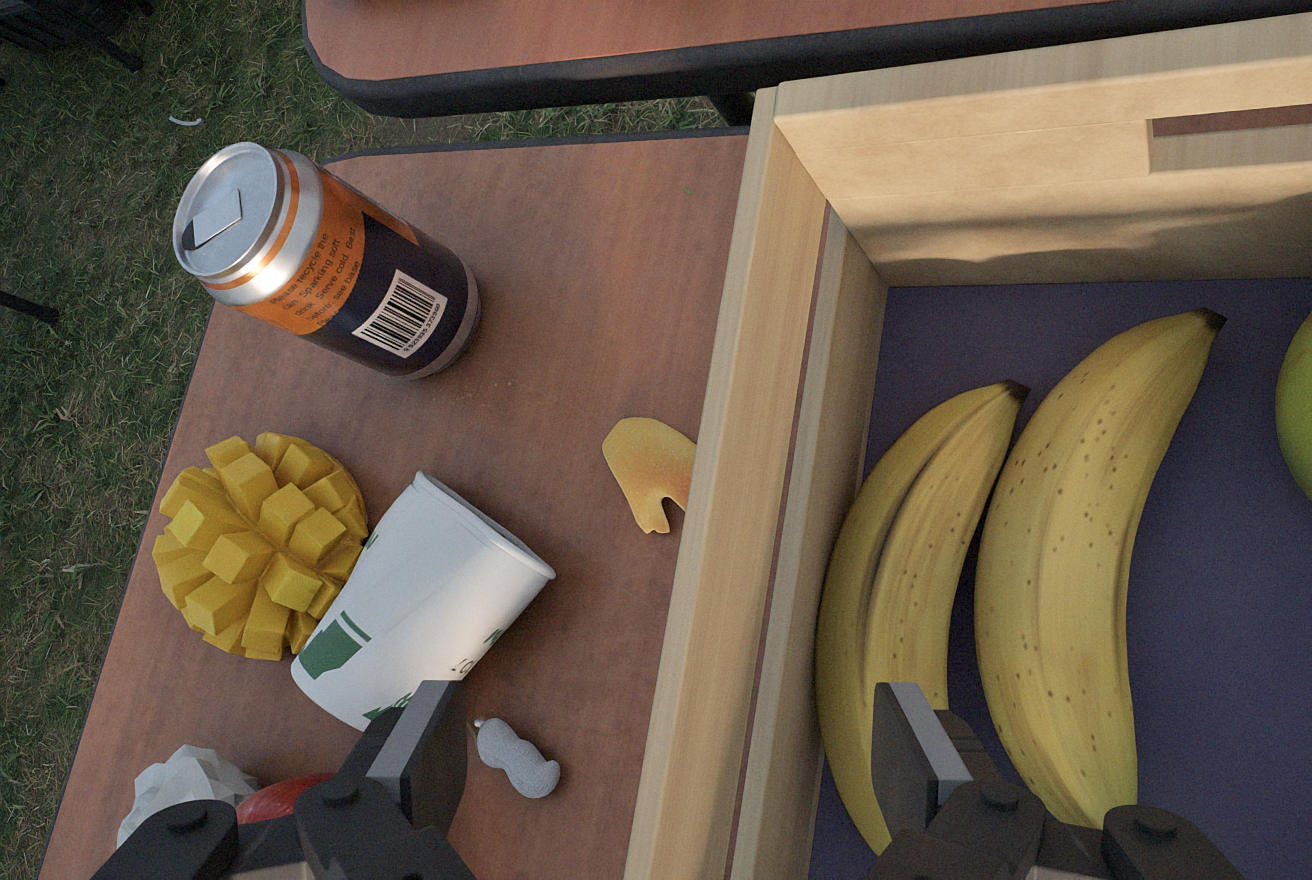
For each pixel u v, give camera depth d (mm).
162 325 1816
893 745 163
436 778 158
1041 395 321
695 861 246
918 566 294
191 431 534
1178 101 222
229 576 417
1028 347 327
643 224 427
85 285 1967
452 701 170
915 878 110
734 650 259
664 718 233
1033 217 287
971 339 337
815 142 266
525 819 382
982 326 336
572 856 370
